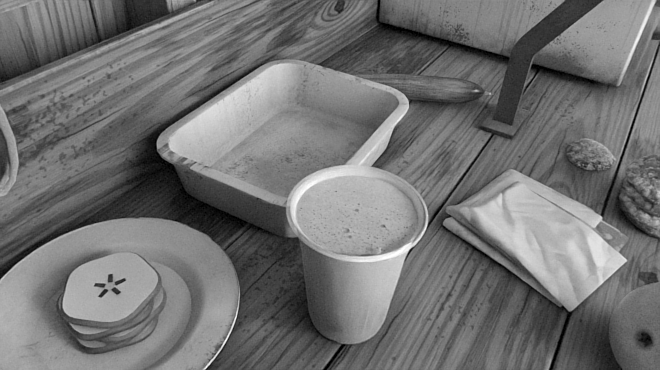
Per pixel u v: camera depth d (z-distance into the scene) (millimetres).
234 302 405
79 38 504
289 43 674
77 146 453
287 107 656
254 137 605
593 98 715
